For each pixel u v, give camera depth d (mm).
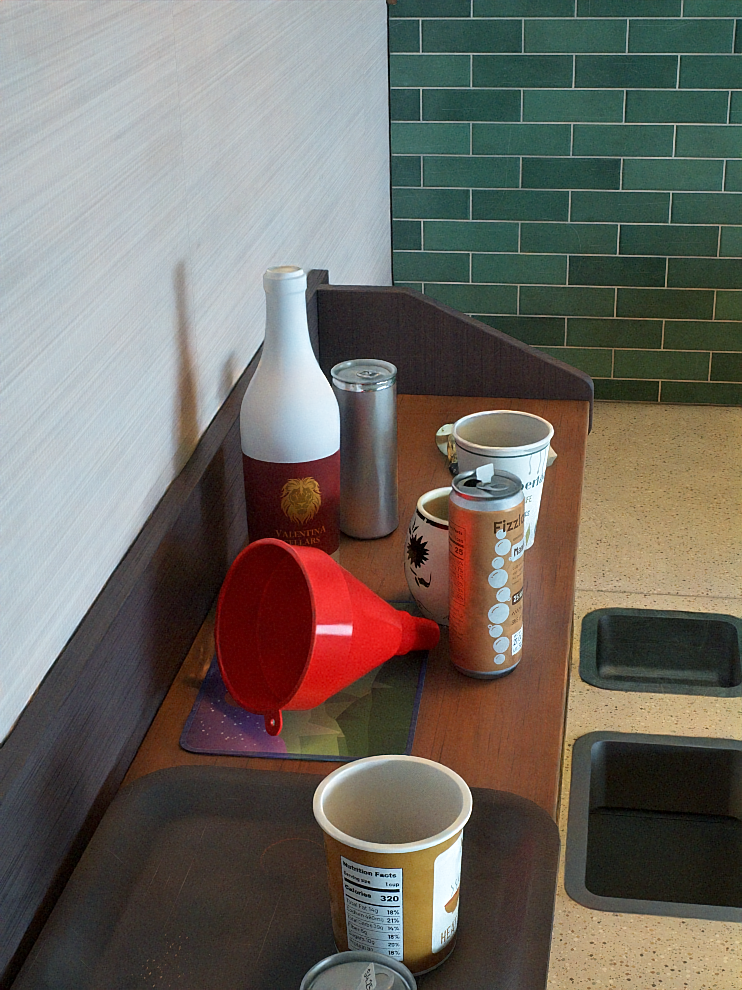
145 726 1162
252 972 924
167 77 1220
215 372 1408
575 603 1905
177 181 1260
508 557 1176
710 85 2276
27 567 971
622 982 1312
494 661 1209
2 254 909
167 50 1217
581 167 2354
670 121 2306
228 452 1377
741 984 1306
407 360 1764
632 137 2324
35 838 943
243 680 1196
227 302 1440
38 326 971
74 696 1002
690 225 2365
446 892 903
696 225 2363
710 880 1717
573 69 2296
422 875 884
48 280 985
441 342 1749
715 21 2238
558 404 1741
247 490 1296
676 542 2048
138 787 1063
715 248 2373
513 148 2357
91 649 1038
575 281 2428
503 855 1017
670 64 2272
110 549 1132
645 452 2316
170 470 1278
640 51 2271
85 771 1030
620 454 2312
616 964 1332
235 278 1466
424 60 2324
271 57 1573
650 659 1892
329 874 913
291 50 1665
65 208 1009
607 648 1893
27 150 940
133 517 1184
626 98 2301
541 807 1069
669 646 1881
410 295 1732
